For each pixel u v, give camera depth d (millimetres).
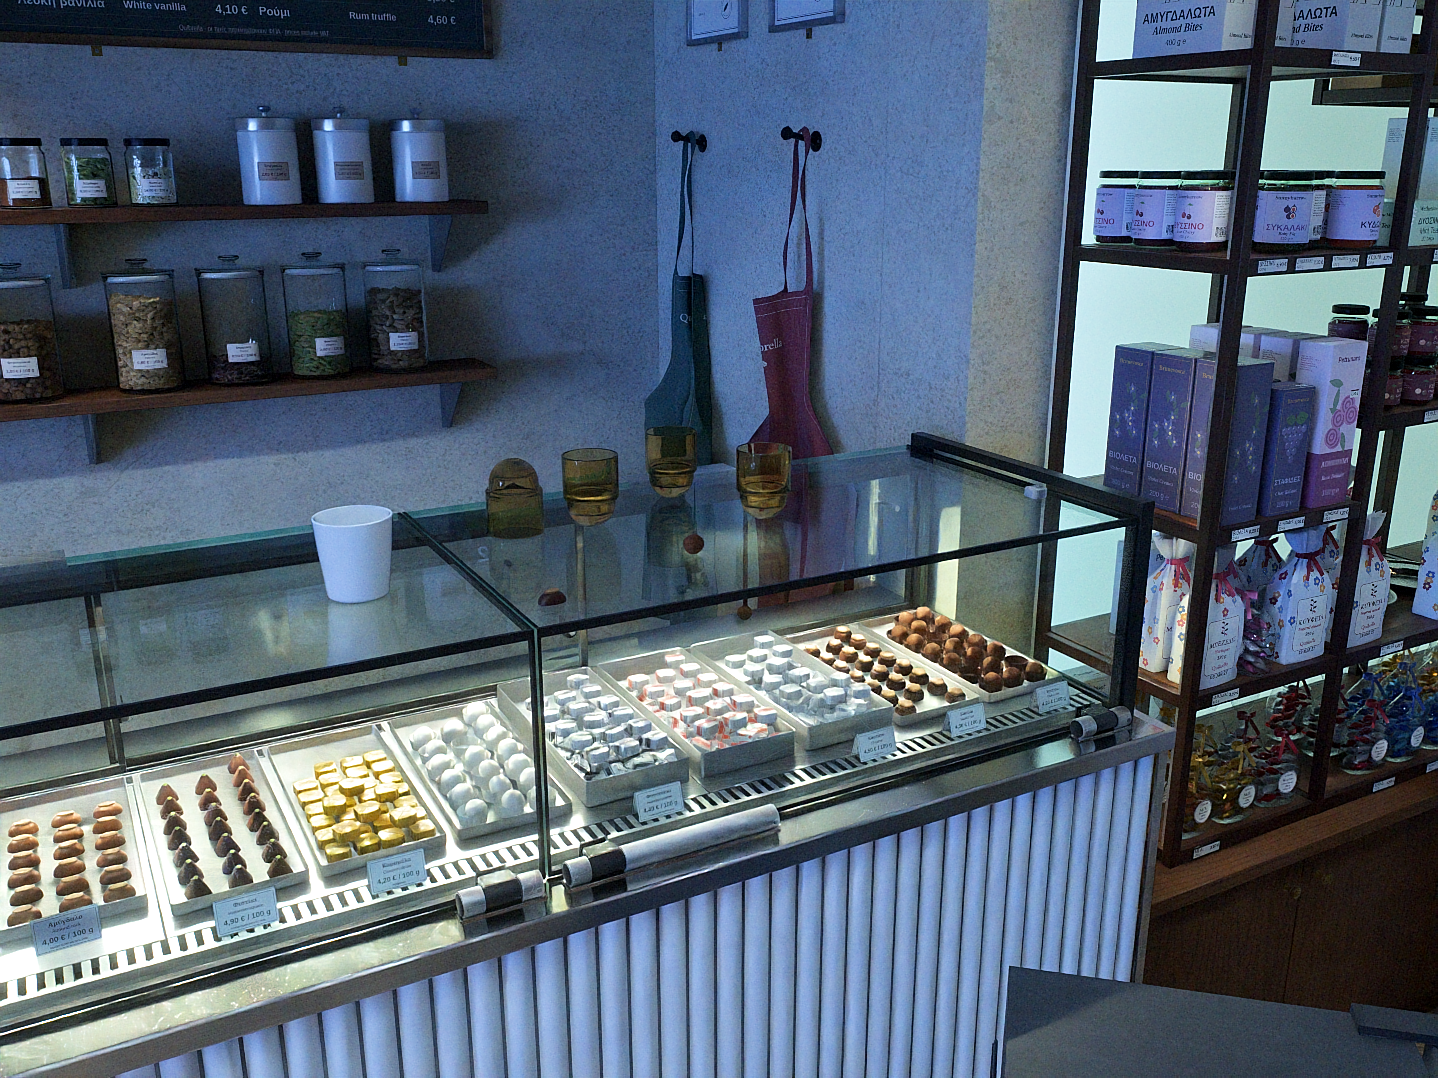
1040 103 1997
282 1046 1244
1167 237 1932
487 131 2727
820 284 2407
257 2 2440
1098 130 2025
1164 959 2021
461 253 2767
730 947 1482
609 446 3061
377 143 2624
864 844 1545
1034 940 1752
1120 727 1769
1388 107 2350
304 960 1264
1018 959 1744
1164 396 1964
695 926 1453
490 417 2895
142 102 2398
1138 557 1736
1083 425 2175
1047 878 1747
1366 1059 1312
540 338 2905
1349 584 2082
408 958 1269
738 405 2755
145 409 2537
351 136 2462
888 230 2198
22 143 2199
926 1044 1695
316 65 2529
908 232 2150
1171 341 2228
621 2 2799
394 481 2823
